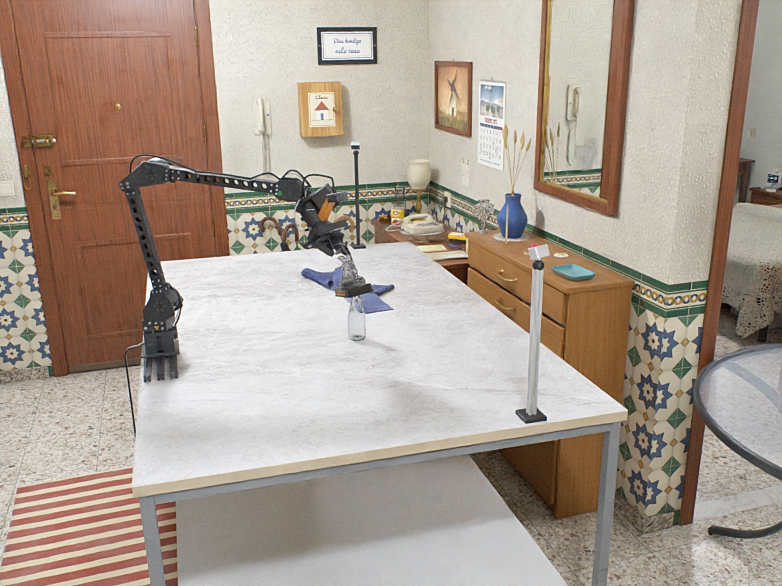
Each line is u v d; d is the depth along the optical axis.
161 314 2.249
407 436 1.828
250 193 4.410
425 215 4.367
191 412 1.966
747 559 2.736
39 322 4.262
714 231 2.574
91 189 4.145
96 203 4.174
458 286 2.973
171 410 1.979
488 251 3.283
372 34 4.346
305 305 2.778
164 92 4.114
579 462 2.931
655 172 2.588
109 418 3.862
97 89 4.010
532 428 1.877
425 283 3.017
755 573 2.663
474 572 2.344
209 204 4.361
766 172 6.896
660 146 2.548
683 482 2.881
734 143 2.484
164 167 2.117
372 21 4.335
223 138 4.274
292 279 3.095
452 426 1.873
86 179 4.122
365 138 4.521
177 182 4.272
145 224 2.192
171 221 4.324
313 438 1.825
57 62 3.916
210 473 1.680
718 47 2.375
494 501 2.709
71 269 4.235
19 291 4.182
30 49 3.862
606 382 2.856
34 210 4.070
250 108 4.271
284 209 4.498
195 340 2.456
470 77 3.925
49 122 3.986
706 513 3.008
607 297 2.744
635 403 2.846
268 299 2.851
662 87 2.506
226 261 3.375
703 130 2.448
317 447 1.784
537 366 1.862
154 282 2.244
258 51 4.195
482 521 2.596
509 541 2.489
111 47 3.972
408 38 4.425
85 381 4.301
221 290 2.966
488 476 3.289
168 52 4.054
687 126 2.425
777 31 6.610
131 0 3.936
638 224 2.710
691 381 2.745
